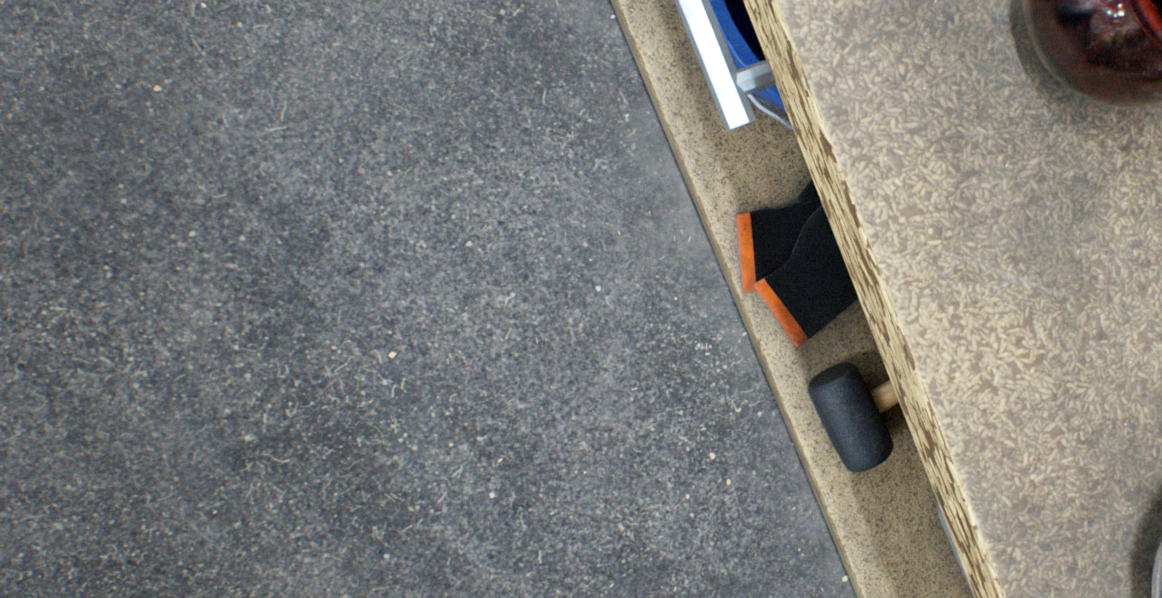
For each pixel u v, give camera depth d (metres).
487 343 1.041
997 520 0.265
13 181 0.902
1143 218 0.273
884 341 0.275
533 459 1.064
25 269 0.909
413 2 0.997
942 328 0.256
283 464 0.988
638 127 1.076
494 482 1.053
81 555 0.938
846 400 0.881
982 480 0.262
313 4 0.969
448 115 1.014
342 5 0.977
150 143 0.933
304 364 0.988
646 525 1.108
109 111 0.921
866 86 0.245
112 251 0.930
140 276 0.938
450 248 1.024
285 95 0.966
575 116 1.054
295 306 0.982
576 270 1.065
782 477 1.155
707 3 0.317
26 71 0.899
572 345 1.069
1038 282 0.264
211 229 0.954
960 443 0.260
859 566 0.957
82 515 0.937
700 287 1.109
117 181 0.927
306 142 0.975
